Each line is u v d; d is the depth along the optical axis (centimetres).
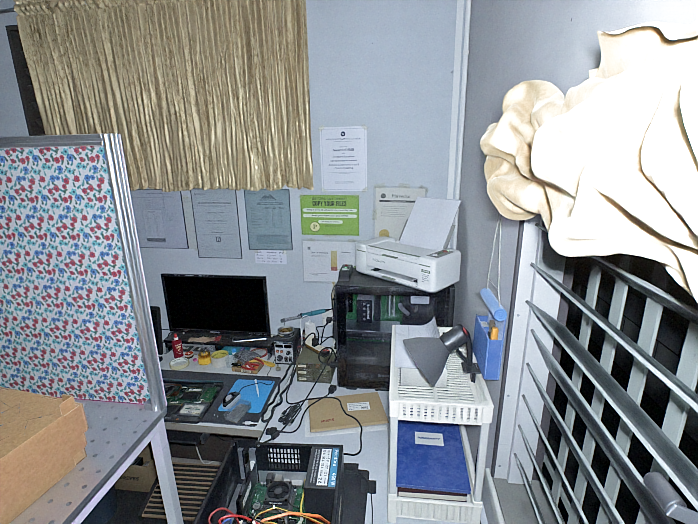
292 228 177.8
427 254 136.4
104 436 112.1
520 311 84.0
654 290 40.5
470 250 135.2
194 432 155.6
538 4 71.4
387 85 155.7
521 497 91.6
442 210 153.2
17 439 87.8
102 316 118.5
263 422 138.6
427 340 87.8
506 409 91.2
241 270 187.0
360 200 170.3
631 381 62.4
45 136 101.0
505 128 48.1
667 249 22.8
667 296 38.6
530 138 43.5
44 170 107.0
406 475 104.6
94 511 174.3
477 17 129.5
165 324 201.3
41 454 91.0
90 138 100.3
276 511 99.9
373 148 163.3
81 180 106.5
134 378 123.8
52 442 93.6
